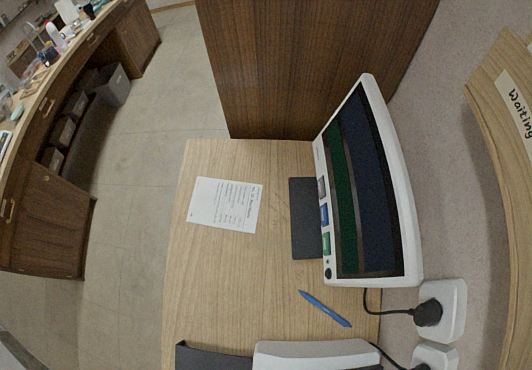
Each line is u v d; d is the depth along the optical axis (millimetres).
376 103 237
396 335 294
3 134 615
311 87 396
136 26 1553
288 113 477
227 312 394
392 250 197
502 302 101
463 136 194
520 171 81
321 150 389
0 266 526
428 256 262
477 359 101
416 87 292
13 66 1485
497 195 138
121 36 1397
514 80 72
